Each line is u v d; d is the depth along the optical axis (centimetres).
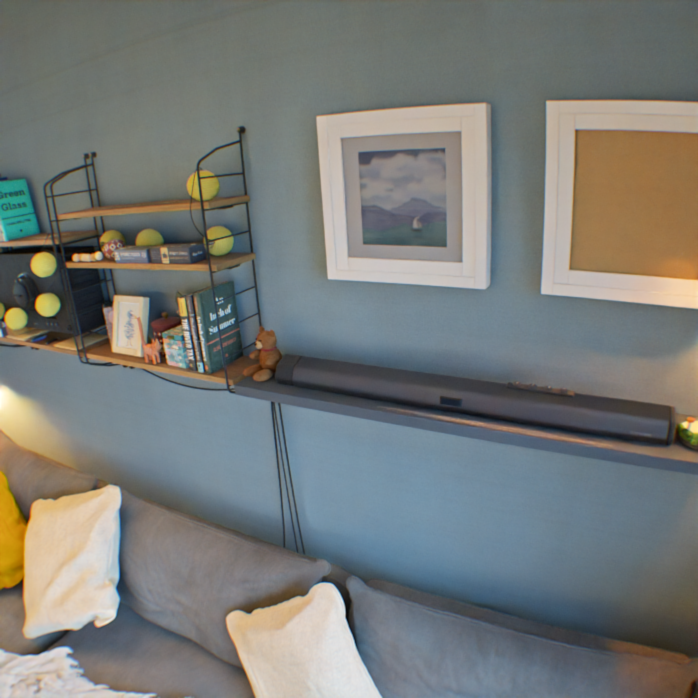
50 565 150.1
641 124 80.0
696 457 82.7
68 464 220.7
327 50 103.2
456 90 95.2
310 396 116.3
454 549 136.8
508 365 111.5
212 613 141.9
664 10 73.5
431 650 115.0
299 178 117.7
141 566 155.0
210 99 120.3
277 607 128.1
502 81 90.8
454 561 138.4
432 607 126.0
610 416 90.2
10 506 173.4
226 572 142.6
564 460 113.2
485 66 91.0
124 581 159.7
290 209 121.8
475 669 109.2
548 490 117.7
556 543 121.7
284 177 119.4
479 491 126.5
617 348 99.3
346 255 115.8
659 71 77.9
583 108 82.9
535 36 84.9
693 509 102.6
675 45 75.0
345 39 100.6
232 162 124.2
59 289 151.4
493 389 101.4
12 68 149.1
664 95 79.0
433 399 105.1
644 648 111.5
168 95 125.3
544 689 102.0
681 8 72.1
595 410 91.7
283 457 153.2
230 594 141.0
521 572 129.6
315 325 130.7
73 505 160.4
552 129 86.7
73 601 142.3
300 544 164.8
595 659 103.4
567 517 117.9
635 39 77.6
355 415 111.1
